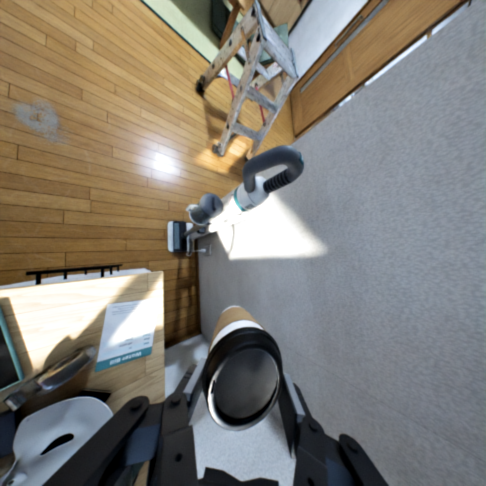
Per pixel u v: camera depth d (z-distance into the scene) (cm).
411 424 24.1
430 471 22.5
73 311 29.9
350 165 31.0
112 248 83.6
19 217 64.5
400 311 25.1
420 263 23.3
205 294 99.7
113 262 83.2
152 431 6.8
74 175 76.8
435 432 22.2
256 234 56.1
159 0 117.4
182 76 124.2
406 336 24.5
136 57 102.2
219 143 127.8
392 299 25.9
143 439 6.6
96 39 88.7
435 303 22.1
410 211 24.2
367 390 28.8
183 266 108.4
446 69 21.3
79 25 84.3
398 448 25.3
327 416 34.9
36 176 68.7
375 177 27.7
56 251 70.2
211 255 91.3
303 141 39.9
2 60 65.8
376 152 27.6
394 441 25.7
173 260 104.3
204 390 9.8
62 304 29.1
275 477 35.8
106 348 32.4
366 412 28.9
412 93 24.0
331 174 34.1
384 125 26.7
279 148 23.9
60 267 70.5
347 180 31.5
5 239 61.7
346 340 31.7
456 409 20.7
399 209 25.2
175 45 122.9
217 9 148.4
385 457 26.7
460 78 20.4
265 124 133.0
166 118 111.5
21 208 65.1
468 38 19.9
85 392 29.4
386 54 158.0
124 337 34.6
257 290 55.6
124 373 34.0
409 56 24.2
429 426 22.6
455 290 20.7
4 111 64.8
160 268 98.4
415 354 23.7
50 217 70.1
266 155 24.8
